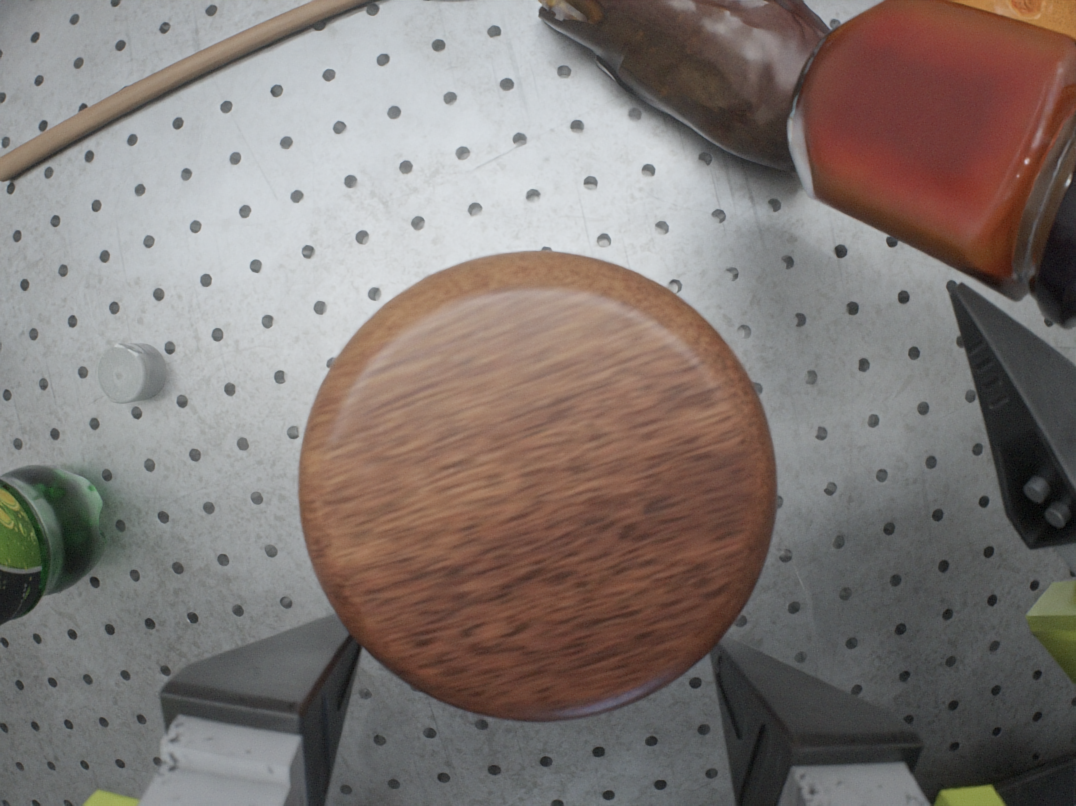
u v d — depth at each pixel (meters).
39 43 0.313
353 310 0.316
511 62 0.306
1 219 0.320
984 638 0.316
